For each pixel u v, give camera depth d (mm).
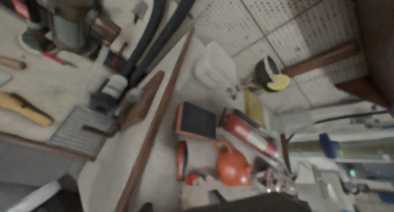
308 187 841
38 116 499
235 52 541
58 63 607
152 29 449
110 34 446
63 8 366
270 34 458
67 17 390
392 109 426
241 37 487
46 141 513
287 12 398
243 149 453
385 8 241
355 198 1754
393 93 366
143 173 232
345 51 424
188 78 380
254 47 507
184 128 281
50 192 625
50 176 748
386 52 306
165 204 240
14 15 560
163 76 394
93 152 584
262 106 636
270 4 391
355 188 1294
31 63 550
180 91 345
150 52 536
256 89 647
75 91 617
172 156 276
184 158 263
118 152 344
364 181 1494
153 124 248
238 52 544
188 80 377
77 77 638
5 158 672
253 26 448
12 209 535
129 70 652
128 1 453
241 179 302
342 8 364
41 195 595
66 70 618
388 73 342
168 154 272
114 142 458
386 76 361
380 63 362
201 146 336
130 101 417
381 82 415
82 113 608
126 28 540
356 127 740
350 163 873
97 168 455
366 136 790
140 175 206
